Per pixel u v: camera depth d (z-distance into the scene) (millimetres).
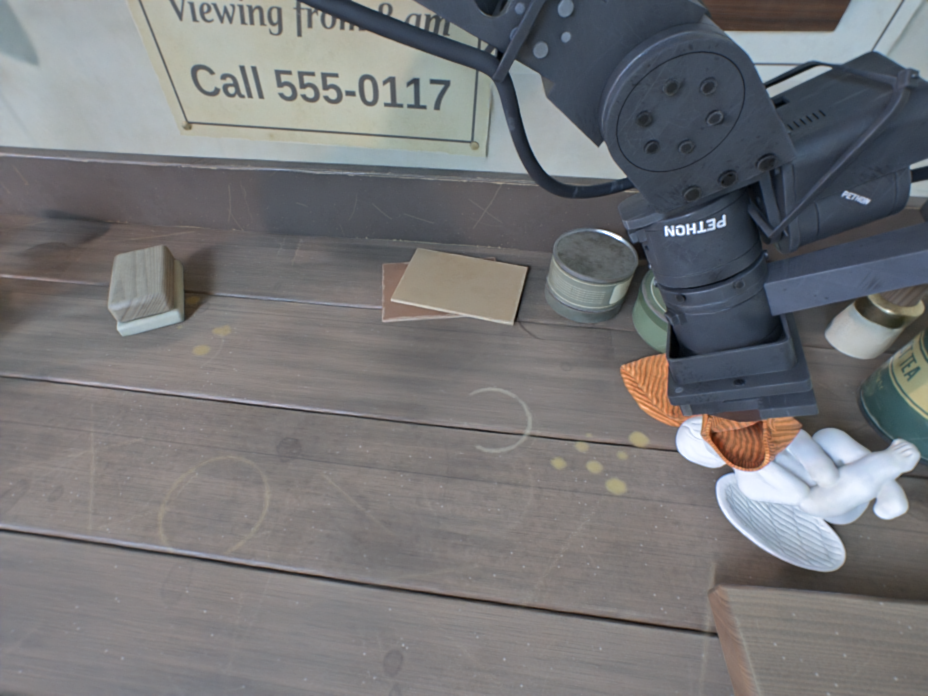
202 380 436
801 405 250
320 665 290
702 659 290
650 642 296
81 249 569
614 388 425
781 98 228
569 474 371
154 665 291
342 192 524
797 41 380
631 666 288
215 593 317
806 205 217
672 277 264
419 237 558
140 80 478
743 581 319
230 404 418
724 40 169
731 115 188
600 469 374
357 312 492
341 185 518
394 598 315
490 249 558
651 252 267
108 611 310
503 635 300
